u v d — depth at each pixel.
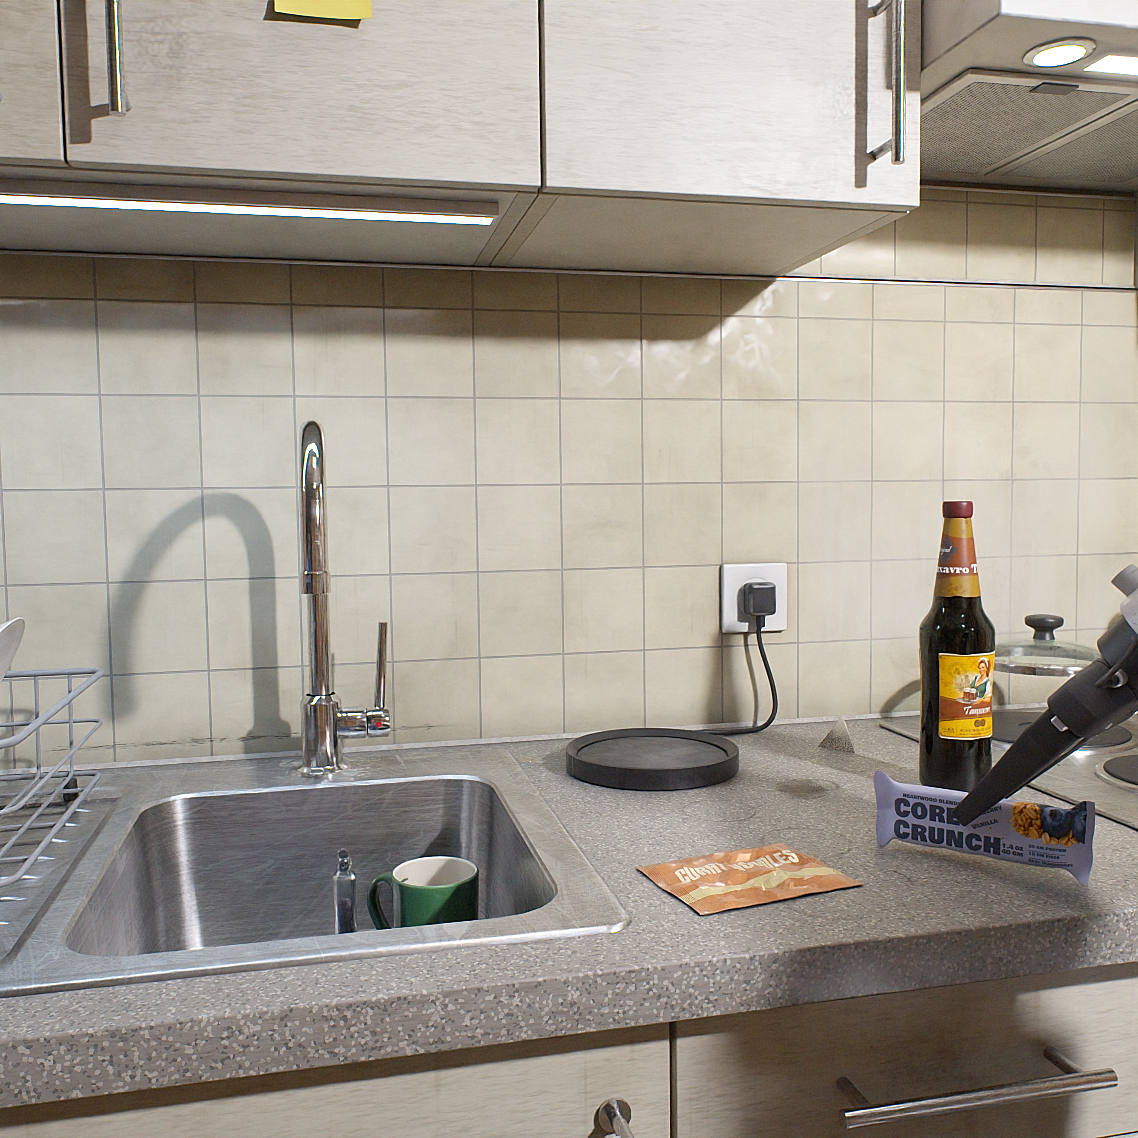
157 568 1.126
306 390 1.148
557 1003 0.621
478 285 1.183
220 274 1.122
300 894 1.033
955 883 0.758
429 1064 0.639
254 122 0.836
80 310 1.093
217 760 1.148
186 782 1.054
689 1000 0.640
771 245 1.107
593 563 1.232
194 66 0.824
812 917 0.701
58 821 0.860
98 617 1.115
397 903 0.929
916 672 1.335
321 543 0.879
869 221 1.015
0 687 1.098
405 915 0.922
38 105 0.801
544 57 0.884
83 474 1.104
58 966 0.637
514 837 0.913
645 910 0.717
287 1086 0.621
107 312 1.099
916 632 1.331
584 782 1.042
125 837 0.892
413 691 1.194
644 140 0.907
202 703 1.144
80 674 1.017
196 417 1.125
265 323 1.135
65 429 1.097
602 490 1.229
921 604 1.331
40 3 0.797
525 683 1.223
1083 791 0.966
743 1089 0.687
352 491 1.166
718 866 0.778
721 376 1.253
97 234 1.024
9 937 0.696
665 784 1.005
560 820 0.920
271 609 1.154
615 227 1.025
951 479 1.329
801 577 1.292
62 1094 0.562
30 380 1.087
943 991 0.715
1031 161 1.215
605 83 0.896
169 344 1.115
